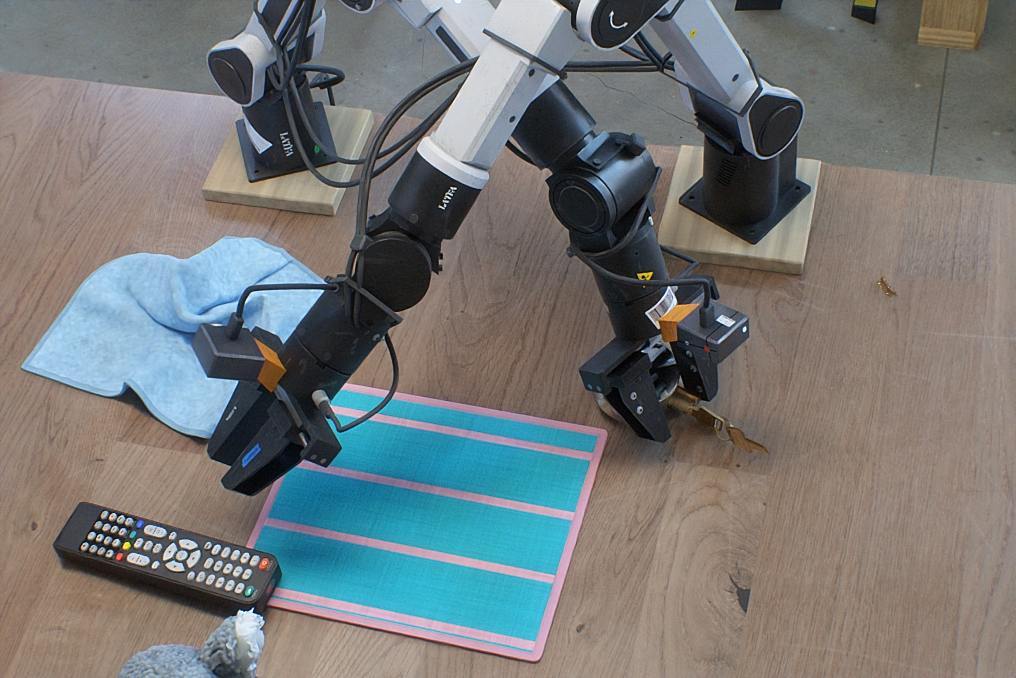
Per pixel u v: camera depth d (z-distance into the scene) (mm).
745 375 1480
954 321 1501
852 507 1383
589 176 1307
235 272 1588
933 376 1463
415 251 1270
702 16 1340
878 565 1346
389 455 1449
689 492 1405
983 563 1340
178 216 1661
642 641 1319
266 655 1337
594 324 1531
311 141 1654
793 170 1577
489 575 1364
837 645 1304
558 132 1311
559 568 1363
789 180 1580
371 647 1334
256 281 1587
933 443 1418
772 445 1429
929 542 1356
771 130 1465
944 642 1298
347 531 1402
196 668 1128
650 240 1349
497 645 1322
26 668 1346
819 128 2703
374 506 1416
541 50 1234
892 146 2664
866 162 2646
